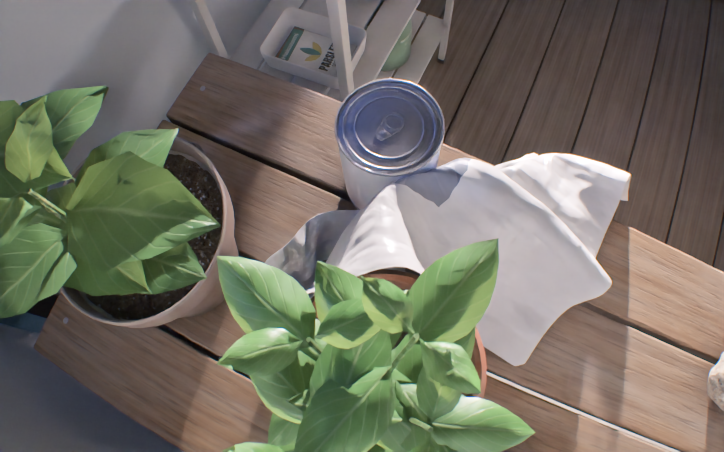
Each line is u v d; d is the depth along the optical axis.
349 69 0.696
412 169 0.375
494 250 0.231
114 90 0.674
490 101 1.357
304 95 0.524
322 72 0.828
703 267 0.459
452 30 1.433
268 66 0.854
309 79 0.834
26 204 0.189
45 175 0.206
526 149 1.312
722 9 1.470
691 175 1.282
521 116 1.342
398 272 0.347
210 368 0.441
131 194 0.226
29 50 0.501
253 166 0.501
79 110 0.256
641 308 0.449
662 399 0.422
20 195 0.194
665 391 0.424
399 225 0.355
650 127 1.328
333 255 0.385
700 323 0.442
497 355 0.440
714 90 1.367
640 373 0.430
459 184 0.383
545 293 0.425
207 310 0.444
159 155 0.276
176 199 0.230
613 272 0.460
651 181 1.278
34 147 0.192
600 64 1.395
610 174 0.462
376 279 0.191
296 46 0.846
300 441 0.212
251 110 0.520
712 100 1.356
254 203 0.489
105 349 0.447
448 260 0.234
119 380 0.438
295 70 0.821
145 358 0.444
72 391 0.523
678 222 1.241
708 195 1.263
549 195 0.456
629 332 0.442
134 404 0.431
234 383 0.437
